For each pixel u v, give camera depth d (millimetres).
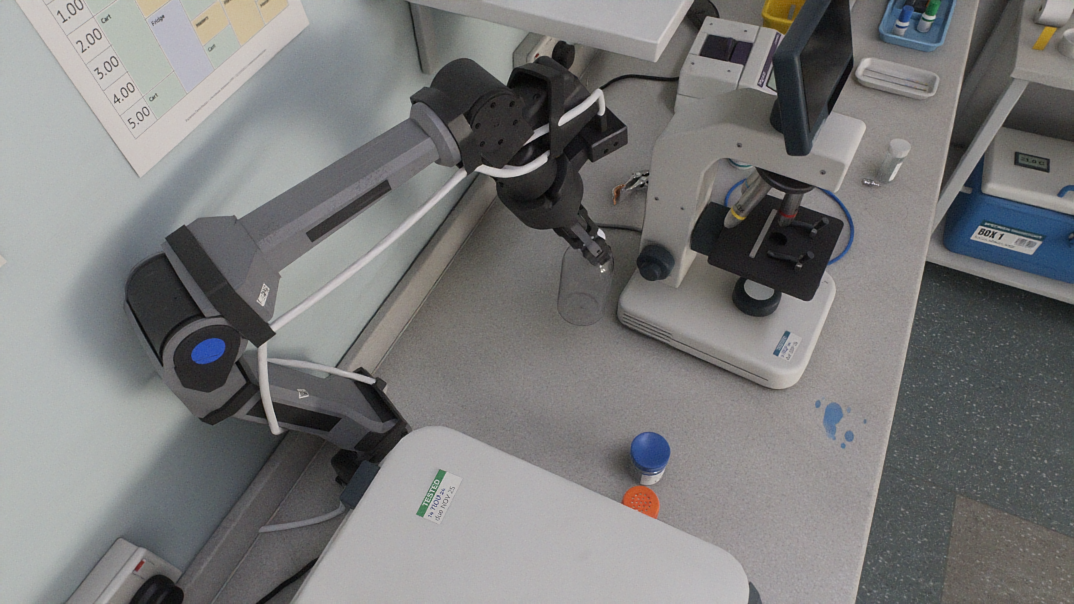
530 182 627
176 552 714
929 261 1952
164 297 484
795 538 787
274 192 665
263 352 525
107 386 562
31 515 537
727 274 946
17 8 408
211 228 505
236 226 501
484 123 542
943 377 1907
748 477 831
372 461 740
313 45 645
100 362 548
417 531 559
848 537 786
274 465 800
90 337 531
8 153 431
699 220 852
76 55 448
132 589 620
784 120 615
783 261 805
